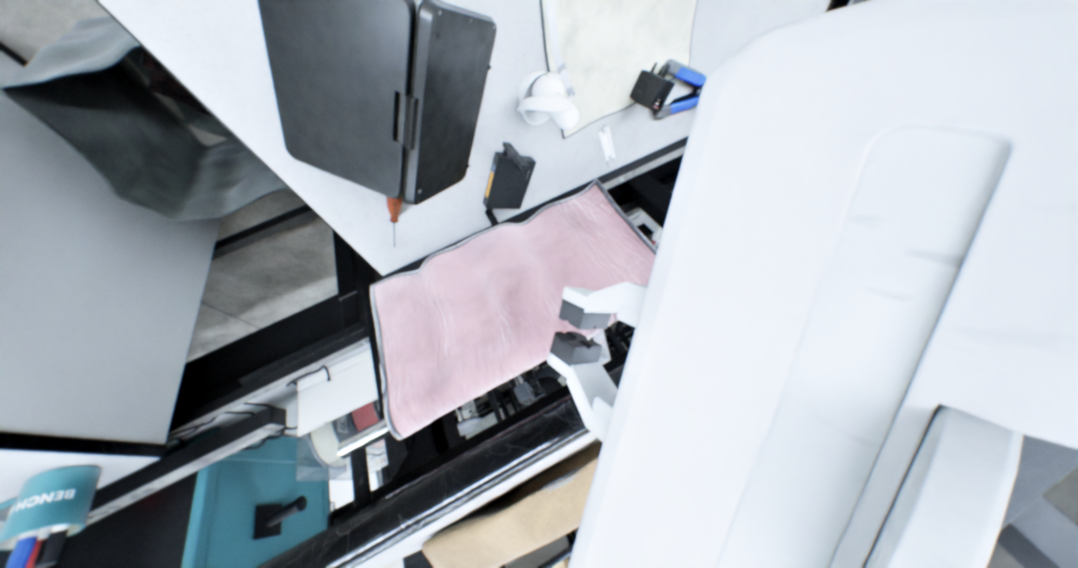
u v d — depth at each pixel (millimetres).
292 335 885
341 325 878
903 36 53
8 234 550
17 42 698
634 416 90
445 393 256
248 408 827
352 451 249
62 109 597
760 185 69
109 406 572
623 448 92
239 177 895
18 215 575
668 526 79
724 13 592
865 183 57
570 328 272
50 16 693
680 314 81
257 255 1306
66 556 682
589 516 101
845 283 58
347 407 769
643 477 86
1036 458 384
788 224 64
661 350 85
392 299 318
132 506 722
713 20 593
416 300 318
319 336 868
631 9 510
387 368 274
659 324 86
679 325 81
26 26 689
